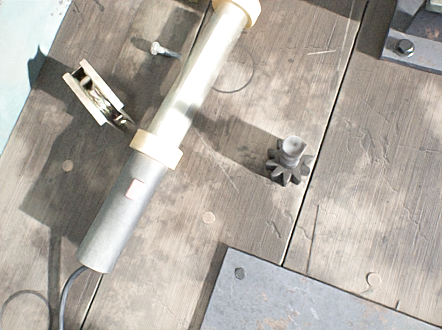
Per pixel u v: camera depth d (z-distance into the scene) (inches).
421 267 14.08
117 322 15.12
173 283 15.13
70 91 17.48
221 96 16.44
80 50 17.84
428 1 13.28
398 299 13.97
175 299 15.00
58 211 16.39
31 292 15.81
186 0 17.63
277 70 16.34
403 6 15.76
